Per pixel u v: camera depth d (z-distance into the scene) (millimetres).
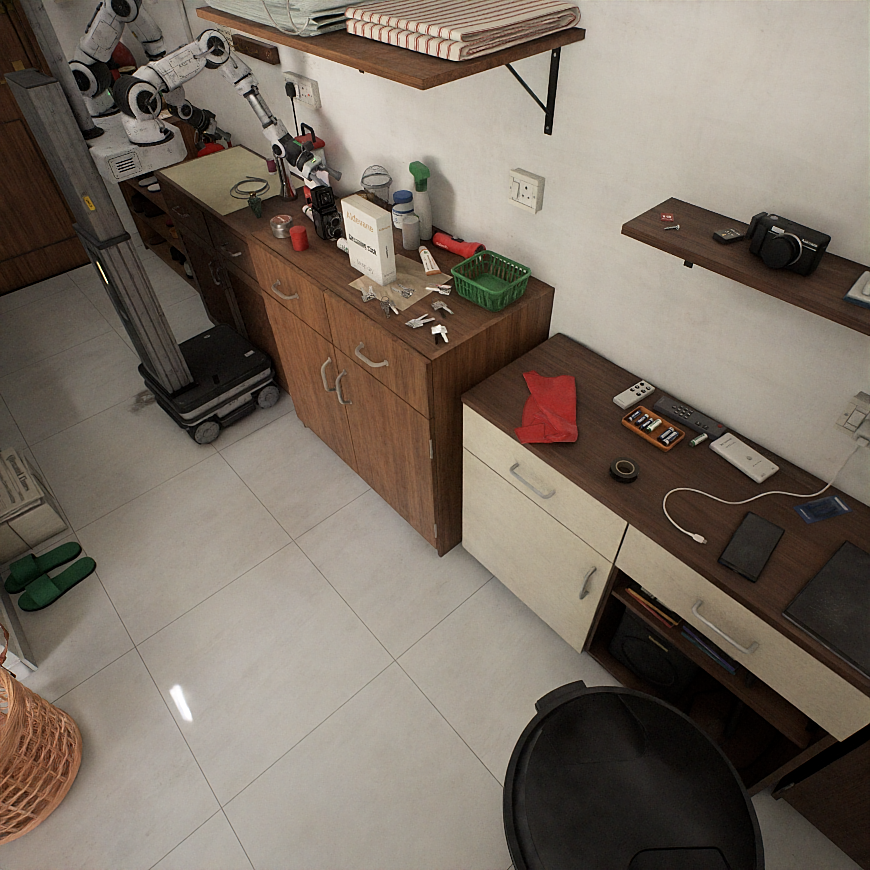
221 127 2734
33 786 1607
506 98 1422
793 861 1444
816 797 1366
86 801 1592
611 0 1122
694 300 1309
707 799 1018
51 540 2190
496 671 1792
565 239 1503
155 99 1661
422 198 1741
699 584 1173
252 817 1552
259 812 1559
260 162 2503
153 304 2094
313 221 1923
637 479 1297
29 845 1528
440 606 1947
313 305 1757
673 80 1109
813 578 1107
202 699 1768
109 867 1488
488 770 1607
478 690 1755
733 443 1337
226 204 2235
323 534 2163
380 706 1734
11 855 1514
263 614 1951
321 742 1672
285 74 2047
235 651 1867
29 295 3378
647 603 1433
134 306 2051
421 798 1567
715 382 1376
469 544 1963
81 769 1648
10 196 3166
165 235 3227
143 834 1535
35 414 2675
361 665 1821
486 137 1533
